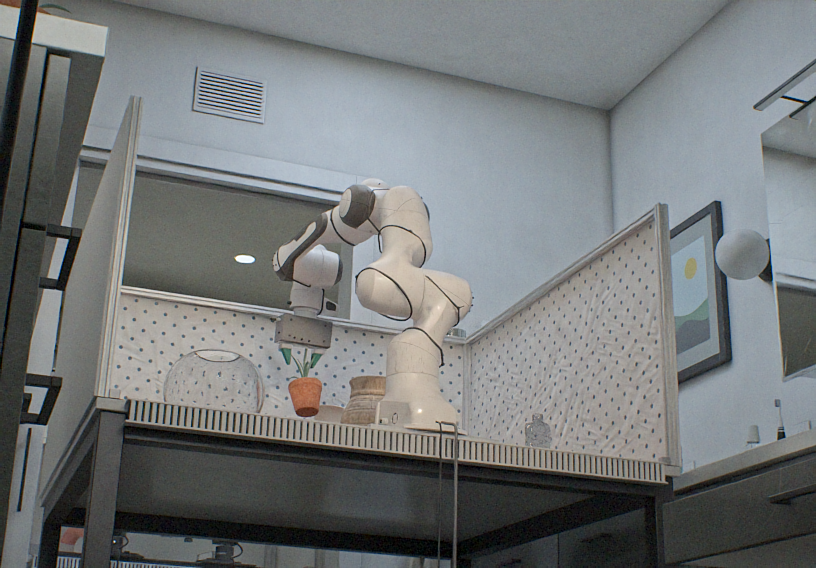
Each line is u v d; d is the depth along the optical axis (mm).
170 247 5944
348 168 4053
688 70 4026
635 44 4101
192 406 2119
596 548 3033
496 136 4312
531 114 4399
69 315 2967
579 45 4119
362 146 4100
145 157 3801
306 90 4092
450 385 3583
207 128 3914
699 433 3651
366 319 3882
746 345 3490
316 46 4163
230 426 2133
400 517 3020
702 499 1908
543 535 2946
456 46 4150
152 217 5603
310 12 3979
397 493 2727
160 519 3093
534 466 2333
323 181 3987
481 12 3950
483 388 3497
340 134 4084
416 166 4151
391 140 4149
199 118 3915
